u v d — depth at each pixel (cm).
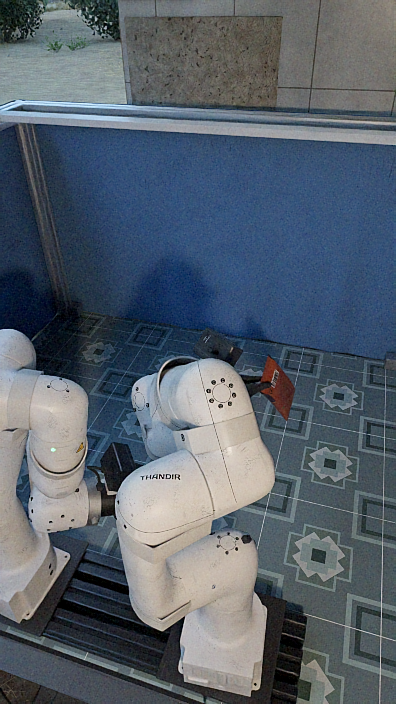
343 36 115.3
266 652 80.5
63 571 92.1
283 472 114.6
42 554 86.8
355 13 112.1
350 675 81.7
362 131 93.9
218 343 77.7
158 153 129.8
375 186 118.2
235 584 64.2
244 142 121.5
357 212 122.9
